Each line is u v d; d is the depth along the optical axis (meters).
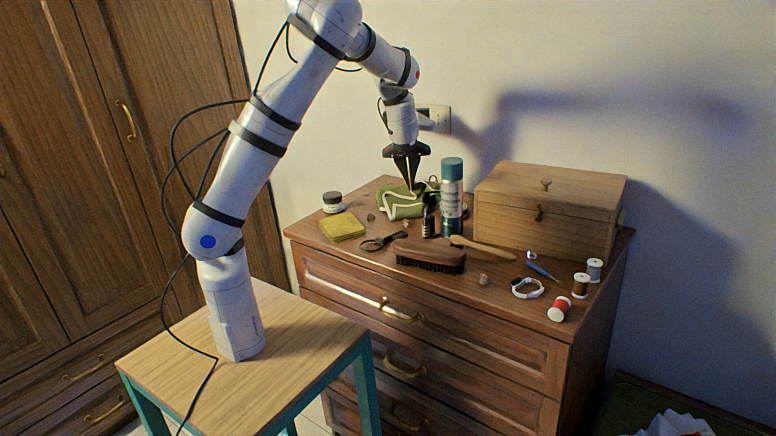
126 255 1.546
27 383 1.400
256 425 0.800
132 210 1.524
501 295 0.904
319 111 1.600
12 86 1.205
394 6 1.253
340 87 1.494
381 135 1.473
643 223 1.090
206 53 1.599
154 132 1.522
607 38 0.977
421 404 1.193
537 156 1.181
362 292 1.137
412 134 1.115
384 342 1.172
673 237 1.062
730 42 0.858
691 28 0.884
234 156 0.760
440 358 1.057
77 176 1.374
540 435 0.962
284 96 0.730
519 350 0.904
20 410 1.405
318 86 0.757
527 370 0.912
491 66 1.157
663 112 0.970
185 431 1.704
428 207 1.272
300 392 0.860
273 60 1.634
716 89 0.900
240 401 0.849
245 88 1.751
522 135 1.183
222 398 0.859
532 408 0.953
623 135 1.036
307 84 0.735
